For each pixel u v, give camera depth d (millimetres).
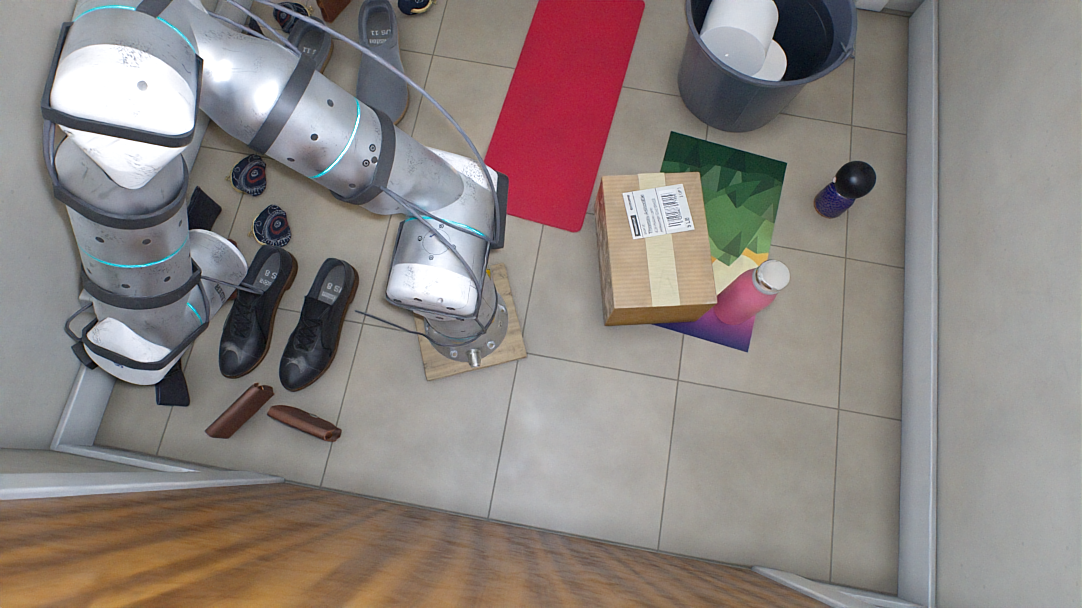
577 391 1161
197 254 833
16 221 893
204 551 457
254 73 587
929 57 1282
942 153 1197
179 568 396
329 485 1107
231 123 603
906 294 1214
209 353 1166
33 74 878
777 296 1218
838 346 1194
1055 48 948
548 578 617
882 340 1199
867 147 1310
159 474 804
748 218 1260
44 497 546
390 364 1167
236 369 1129
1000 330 960
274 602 361
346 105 655
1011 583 853
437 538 754
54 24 898
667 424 1148
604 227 1124
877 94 1345
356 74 1332
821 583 1070
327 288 1178
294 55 628
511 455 1127
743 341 1192
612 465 1126
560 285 1215
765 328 1200
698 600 651
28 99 877
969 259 1063
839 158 1301
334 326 1148
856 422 1156
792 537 1100
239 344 1130
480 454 1127
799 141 1310
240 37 597
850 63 1364
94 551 398
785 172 1290
